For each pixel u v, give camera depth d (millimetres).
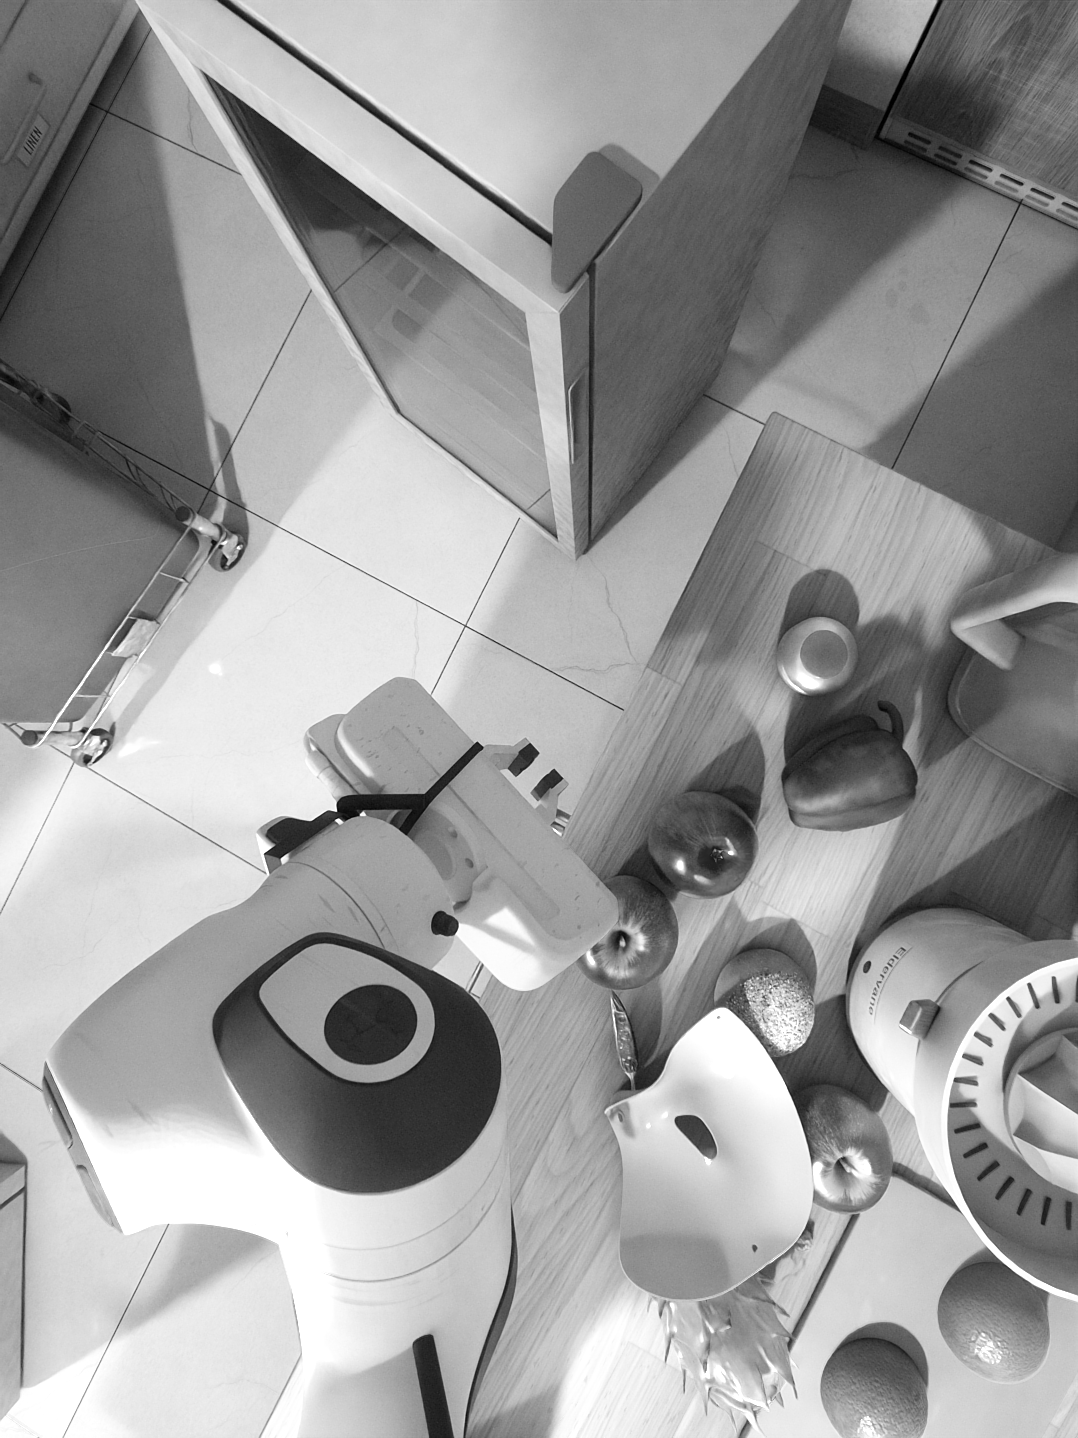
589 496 1181
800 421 1428
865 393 1421
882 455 1413
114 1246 1455
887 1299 540
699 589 583
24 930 1499
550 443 904
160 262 1543
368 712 443
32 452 932
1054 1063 384
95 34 1468
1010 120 1233
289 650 1483
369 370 1257
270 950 309
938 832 561
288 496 1498
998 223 1416
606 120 600
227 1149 248
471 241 604
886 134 1407
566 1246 567
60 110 1476
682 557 1433
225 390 1519
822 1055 560
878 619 571
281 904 334
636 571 1438
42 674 1199
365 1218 235
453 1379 279
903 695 567
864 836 565
